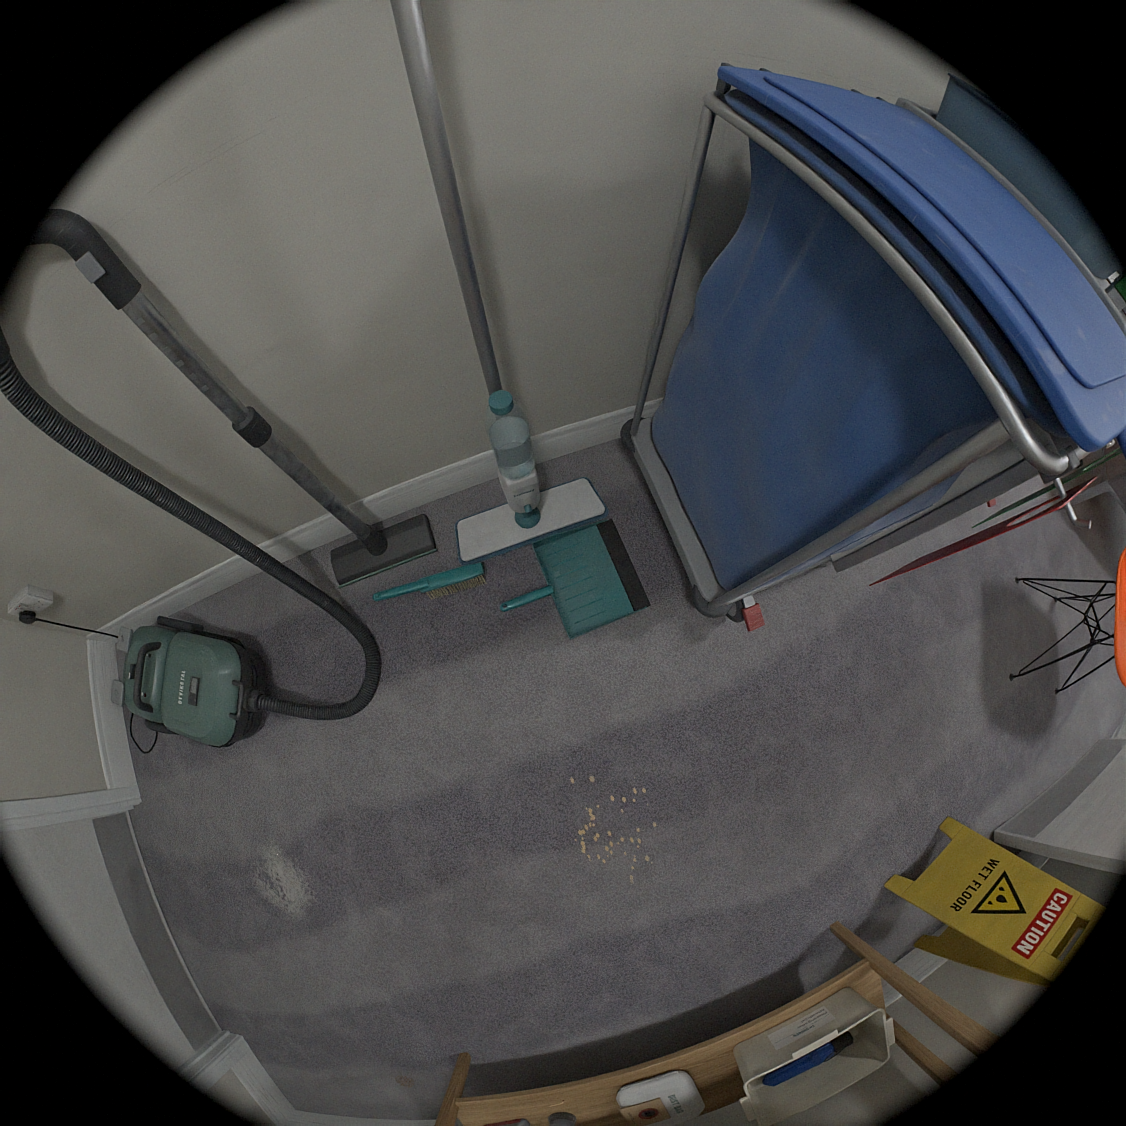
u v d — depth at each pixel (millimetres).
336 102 247
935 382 258
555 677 1023
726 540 721
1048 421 166
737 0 204
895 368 288
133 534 685
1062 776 883
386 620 1054
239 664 865
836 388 369
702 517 796
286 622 1050
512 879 903
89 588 738
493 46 244
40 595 608
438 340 645
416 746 980
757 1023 628
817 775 955
